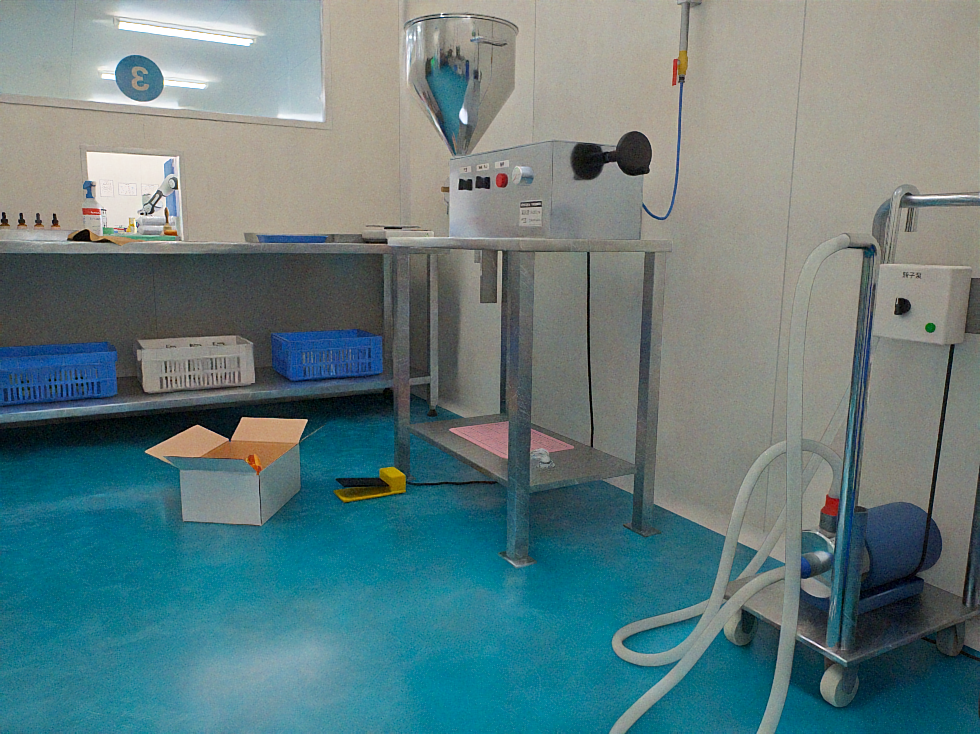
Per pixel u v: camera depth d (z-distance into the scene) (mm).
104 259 3127
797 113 1762
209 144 3258
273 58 8419
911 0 1514
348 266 3652
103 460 2605
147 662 1381
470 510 2172
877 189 1606
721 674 1366
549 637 1485
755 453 1948
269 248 2805
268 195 3414
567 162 1740
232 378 2983
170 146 3184
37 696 1276
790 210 1800
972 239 1447
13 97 2883
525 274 1708
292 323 3560
